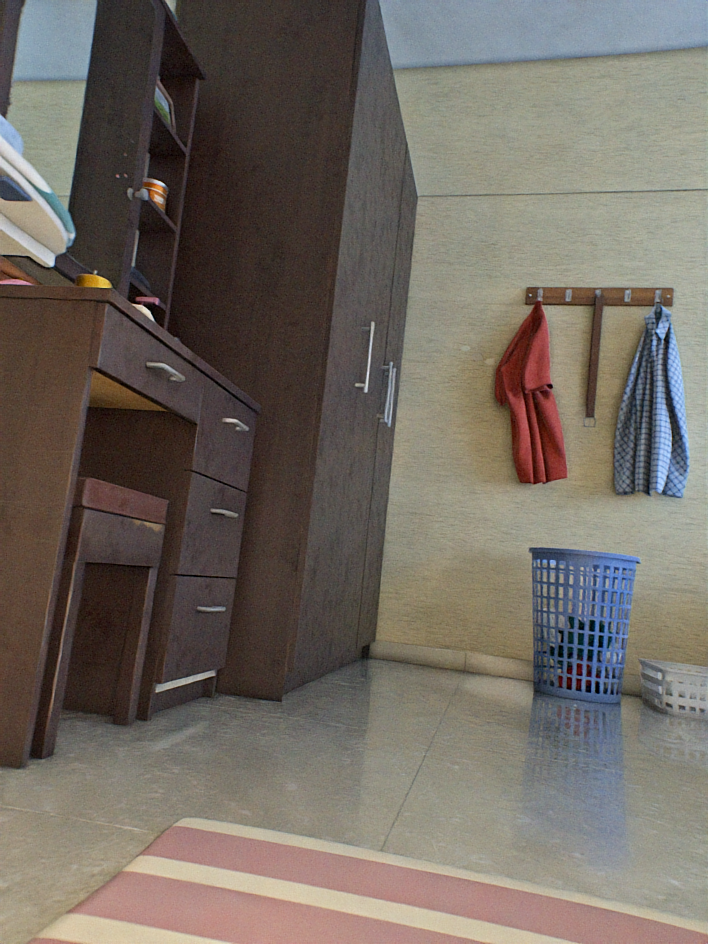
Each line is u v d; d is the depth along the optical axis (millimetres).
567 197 3464
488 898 841
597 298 3307
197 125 2305
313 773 1306
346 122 2202
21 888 774
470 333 3454
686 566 3106
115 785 1129
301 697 2074
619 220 3397
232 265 2205
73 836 918
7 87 1423
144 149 1920
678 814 1334
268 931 709
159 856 856
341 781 1276
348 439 2442
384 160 2696
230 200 2240
